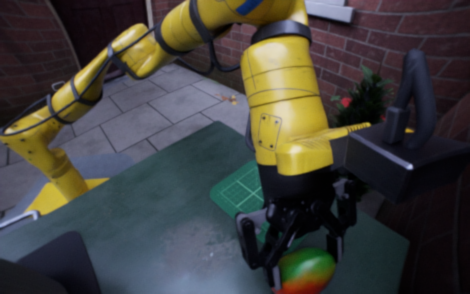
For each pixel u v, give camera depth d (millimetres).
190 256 304
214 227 345
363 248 299
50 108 458
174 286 265
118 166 834
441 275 276
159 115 1657
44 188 714
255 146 211
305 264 216
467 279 248
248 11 180
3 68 1447
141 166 448
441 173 87
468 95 772
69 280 261
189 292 260
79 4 1679
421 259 326
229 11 183
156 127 1540
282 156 143
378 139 100
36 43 1483
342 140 129
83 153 1326
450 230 313
